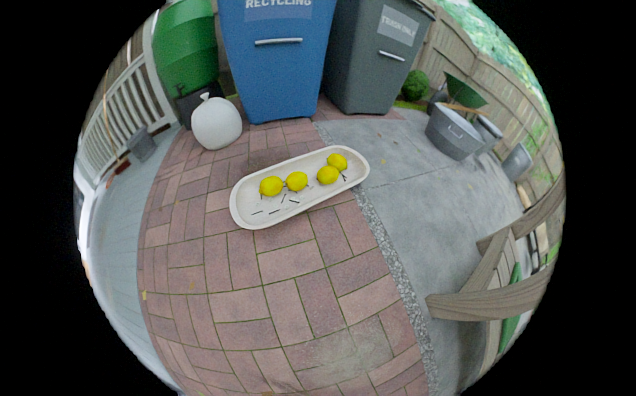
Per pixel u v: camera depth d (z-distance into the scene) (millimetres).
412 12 251
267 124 813
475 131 746
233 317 284
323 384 177
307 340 275
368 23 373
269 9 245
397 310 327
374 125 912
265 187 460
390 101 901
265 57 460
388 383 155
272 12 264
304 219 488
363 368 214
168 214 428
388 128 916
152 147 627
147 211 410
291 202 510
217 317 272
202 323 244
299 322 305
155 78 374
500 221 539
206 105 499
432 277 383
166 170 560
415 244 457
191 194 497
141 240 327
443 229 496
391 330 290
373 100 867
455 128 658
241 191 476
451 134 711
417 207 551
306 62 543
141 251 302
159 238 363
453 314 211
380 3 244
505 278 147
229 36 299
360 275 394
